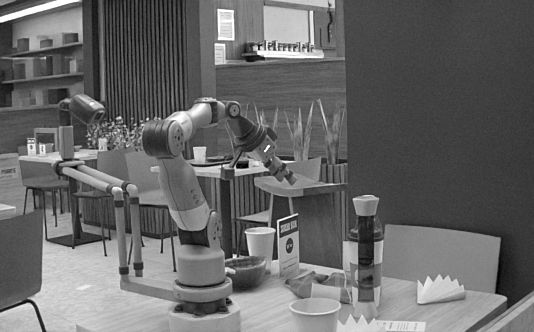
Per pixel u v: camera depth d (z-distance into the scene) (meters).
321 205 3.449
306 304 1.188
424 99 1.960
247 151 1.416
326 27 8.816
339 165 4.414
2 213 2.877
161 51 7.462
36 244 2.491
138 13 7.680
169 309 1.345
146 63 7.654
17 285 2.411
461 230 1.926
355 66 2.105
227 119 1.412
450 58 1.888
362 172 2.133
